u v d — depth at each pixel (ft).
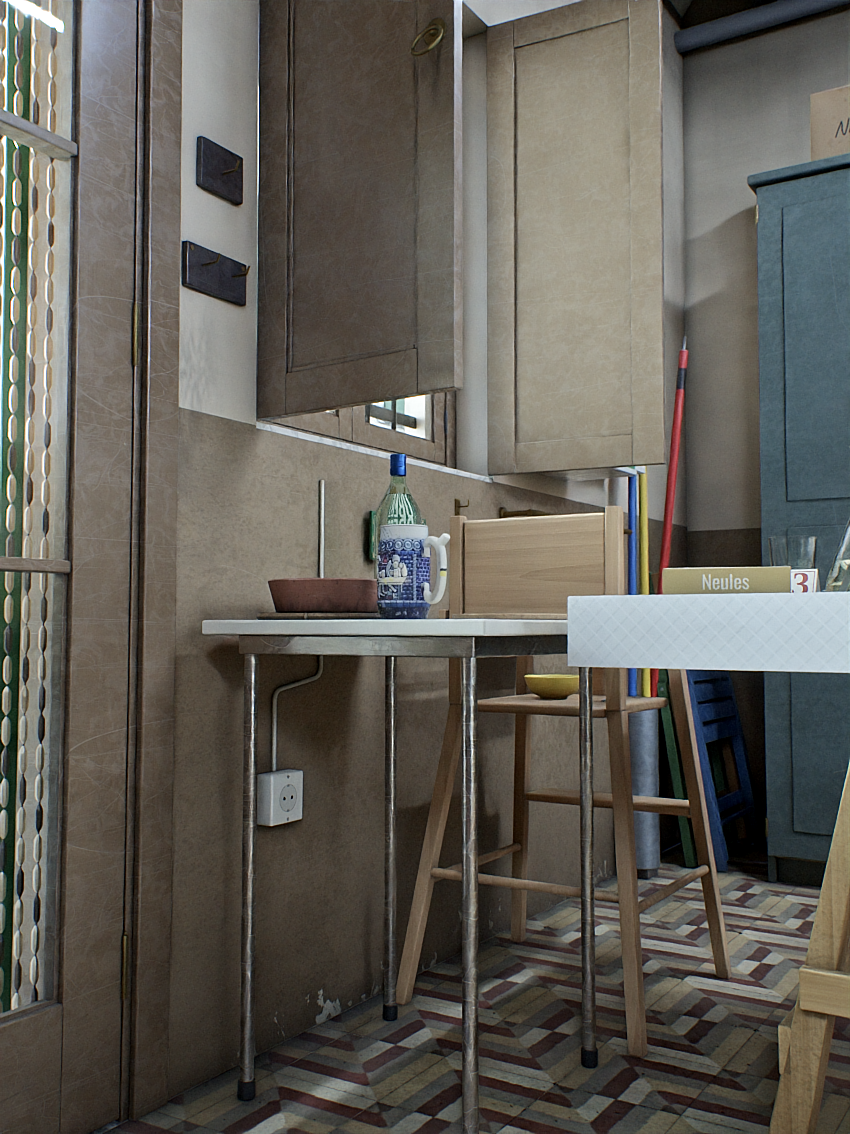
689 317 12.496
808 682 9.888
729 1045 6.154
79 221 5.136
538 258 8.355
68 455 5.080
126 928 5.246
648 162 7.982
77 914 5.004
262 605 6.149
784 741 9.987
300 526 6.460
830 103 10.368
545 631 5.168
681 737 7.320
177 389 5.574
